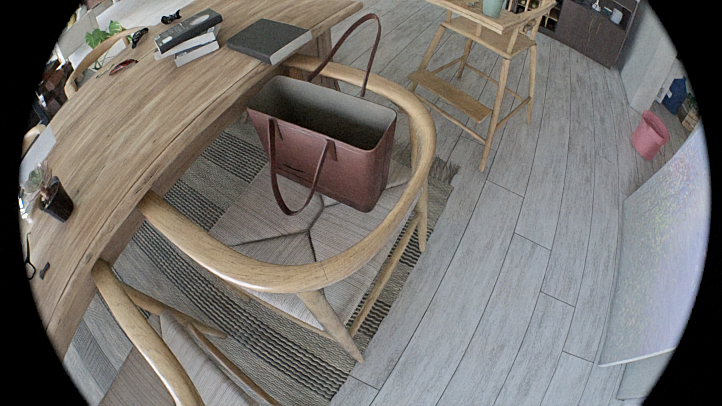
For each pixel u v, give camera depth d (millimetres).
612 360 812
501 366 961
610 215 1292
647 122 1510
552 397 856
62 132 605
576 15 1951
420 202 921
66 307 345
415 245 1238
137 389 524
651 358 694
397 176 865
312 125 816
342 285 709
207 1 1007
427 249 1234
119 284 437
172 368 361
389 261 883
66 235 413
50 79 1210
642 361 747
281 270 456
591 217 1292
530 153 1509
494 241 1244
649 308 755
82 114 638
